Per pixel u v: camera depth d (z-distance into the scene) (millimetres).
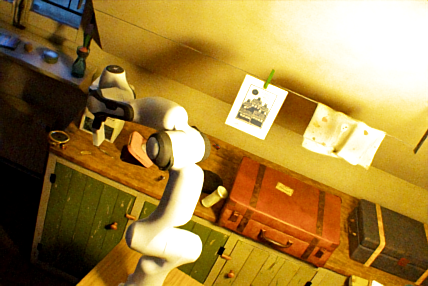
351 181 2661
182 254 1655
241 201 2090
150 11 1953
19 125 2737
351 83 1868
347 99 2003
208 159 2504
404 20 1389
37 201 3000
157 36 2145
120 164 2241
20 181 3075
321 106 1717
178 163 1565
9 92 2795
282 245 2084
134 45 2330
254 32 1802
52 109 2796
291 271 2282
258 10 1655
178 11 1869
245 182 2202
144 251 1639
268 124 1799
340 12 1484
